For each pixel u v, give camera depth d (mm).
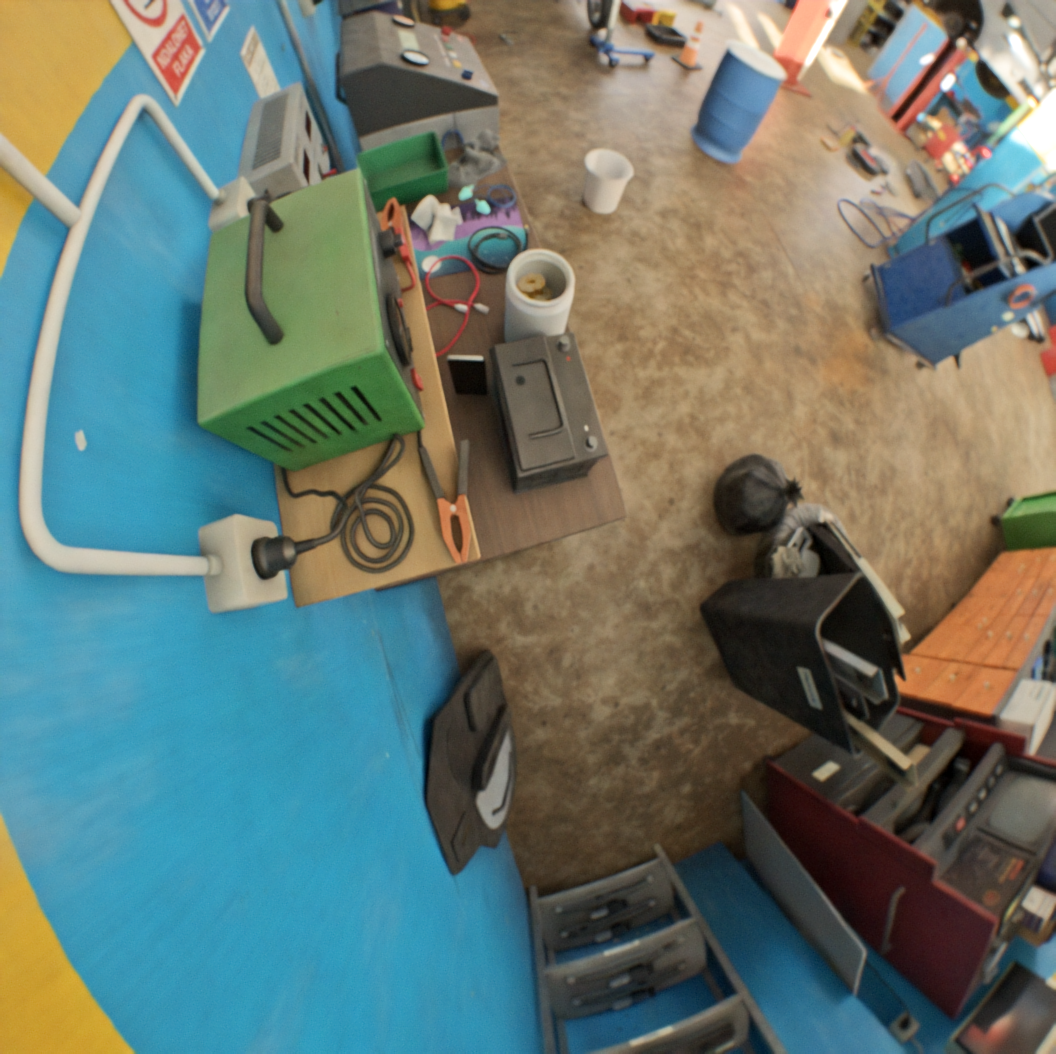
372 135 954
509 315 759
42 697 112
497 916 877
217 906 169
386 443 501
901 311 1624
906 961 396
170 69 224
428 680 1060
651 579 1664
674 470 1733
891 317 1706
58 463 158
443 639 1447
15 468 121
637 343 1819
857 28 2707
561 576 1661
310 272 307
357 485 493
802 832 1124
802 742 1547
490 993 561
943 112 2117
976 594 1449
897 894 529
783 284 1916
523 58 2214
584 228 1918
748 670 1376
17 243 104
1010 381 1973
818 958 621
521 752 1552
